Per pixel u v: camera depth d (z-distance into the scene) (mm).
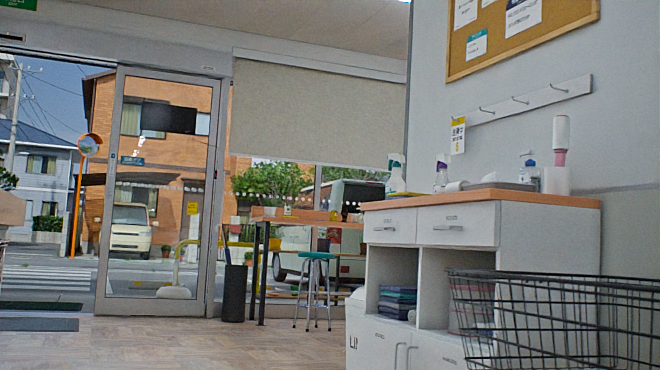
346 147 6131
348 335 2847
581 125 1974
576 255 1809
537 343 1738
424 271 2126
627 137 1795
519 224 1747
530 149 2200
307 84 6043
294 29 5662
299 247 10260
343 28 5565
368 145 6216
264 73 5899
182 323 5050
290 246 10771
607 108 1877
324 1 4977
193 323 5090
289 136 5933
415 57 3097
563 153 1915
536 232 1765
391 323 2290
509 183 1770
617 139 1830
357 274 9083
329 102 6108
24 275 9380
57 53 5307
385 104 6321
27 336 3983
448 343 1883
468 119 2572
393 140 6317
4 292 6657
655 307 1651
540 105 2152
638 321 1698
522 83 2276
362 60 6190
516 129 2285
